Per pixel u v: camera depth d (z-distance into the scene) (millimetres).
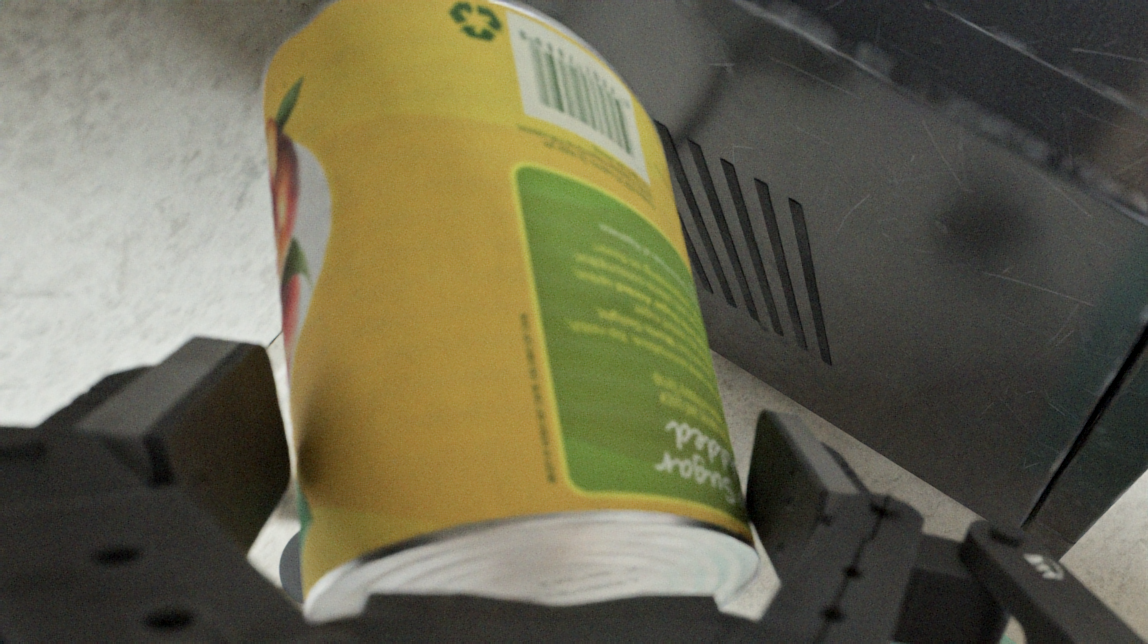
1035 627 88
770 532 124
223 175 329
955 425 345
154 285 330
